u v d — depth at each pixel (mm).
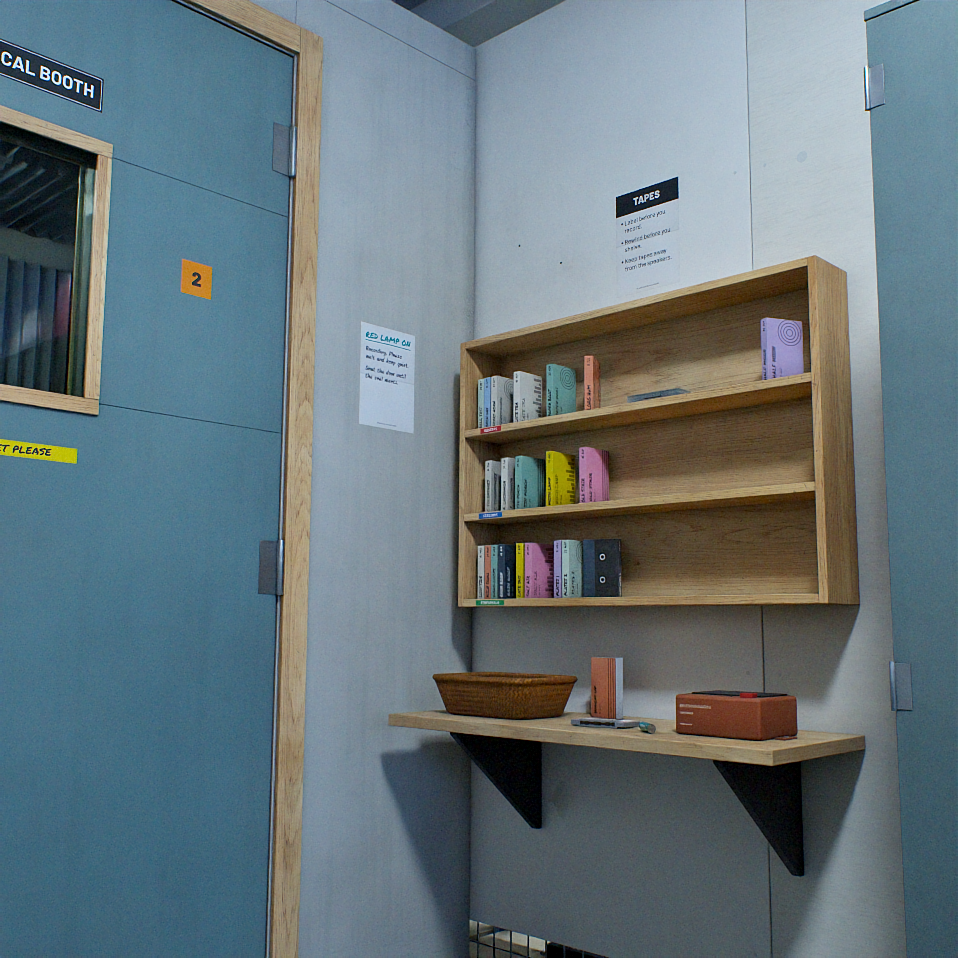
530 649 2184
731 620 1870
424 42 2347
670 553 1959
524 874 2136
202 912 1777
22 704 1591
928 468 1217
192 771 1785
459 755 2239
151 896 1714
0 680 1571
